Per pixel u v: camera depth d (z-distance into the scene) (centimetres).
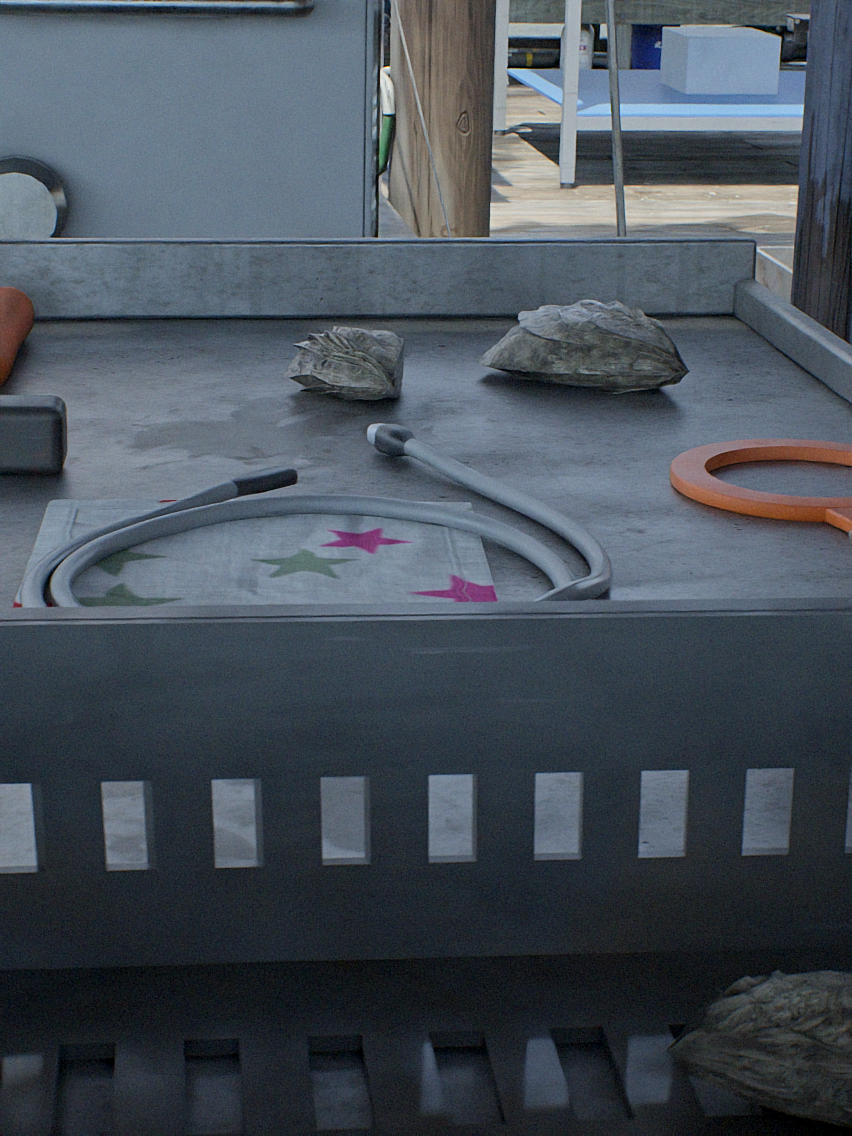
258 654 49.5
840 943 52.3
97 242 117.4
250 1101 45.5
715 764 51.1
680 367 104.3
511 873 51.2
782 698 50.9
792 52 1088.8
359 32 210.7
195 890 50.5
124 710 49.4
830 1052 44.3
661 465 93.6
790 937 52.2
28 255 117.0
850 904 52.2
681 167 779.6
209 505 83.6
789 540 84.0
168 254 117.9
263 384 105.7
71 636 49.0
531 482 90.8
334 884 50.8
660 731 50.8
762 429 99.6
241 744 49.9
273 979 50.3
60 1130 45.2
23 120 209.0
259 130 212.1
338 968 50.8
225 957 50.9
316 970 50.7
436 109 398.7
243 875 50.5
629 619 50.1
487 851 51.0
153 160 211.6
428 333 117.2
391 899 51.0
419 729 50.2
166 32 208.4
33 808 50.0
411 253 119.6
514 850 51.1
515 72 835.5
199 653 49.3
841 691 51.0
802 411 102.9
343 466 92.5
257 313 119.4
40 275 117.4
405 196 405.2
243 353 111.9
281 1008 49.1
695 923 51.9
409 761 50.3
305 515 85.2
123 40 208.1
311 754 50.1
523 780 50.7
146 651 49.2
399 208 406.8
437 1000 49.5
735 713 50.9
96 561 78.7
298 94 211.6
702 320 121.7
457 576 78.8
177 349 112.4
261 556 80.4
